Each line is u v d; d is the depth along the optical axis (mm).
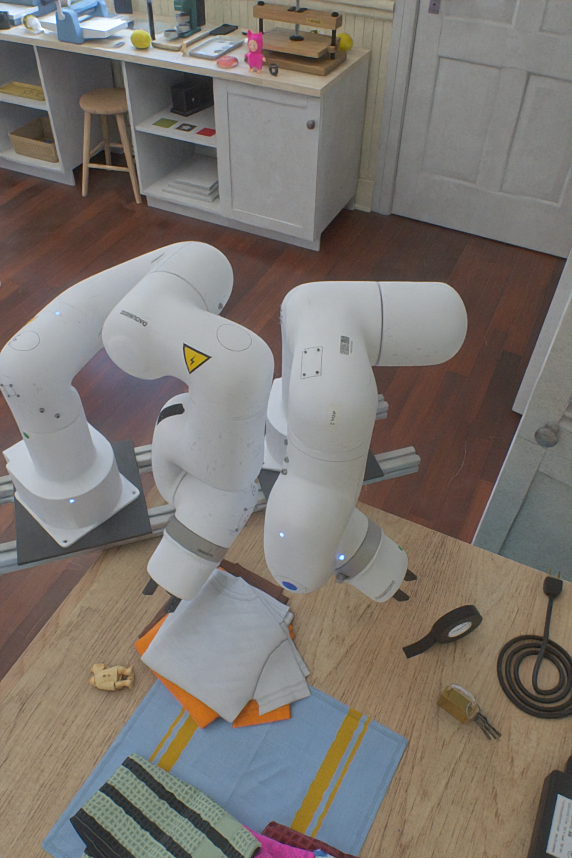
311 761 726
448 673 799
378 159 3146
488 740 745
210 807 669
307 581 686
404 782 713
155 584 793
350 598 867
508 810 694
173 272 630
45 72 3049
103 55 2781
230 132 2800
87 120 3167
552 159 2810
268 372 600
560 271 3011
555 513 1083
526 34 2535
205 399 604
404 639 828
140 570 890
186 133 2967
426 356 610
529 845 671
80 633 826
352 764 725
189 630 799
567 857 637
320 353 556
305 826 681
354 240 3155
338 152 2887
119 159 3715
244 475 688
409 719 760
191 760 724
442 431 2308
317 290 599
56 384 736
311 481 622
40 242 3105
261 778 713
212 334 585
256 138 2765
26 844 664
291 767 722
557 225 2987
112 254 3040
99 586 872
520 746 740
